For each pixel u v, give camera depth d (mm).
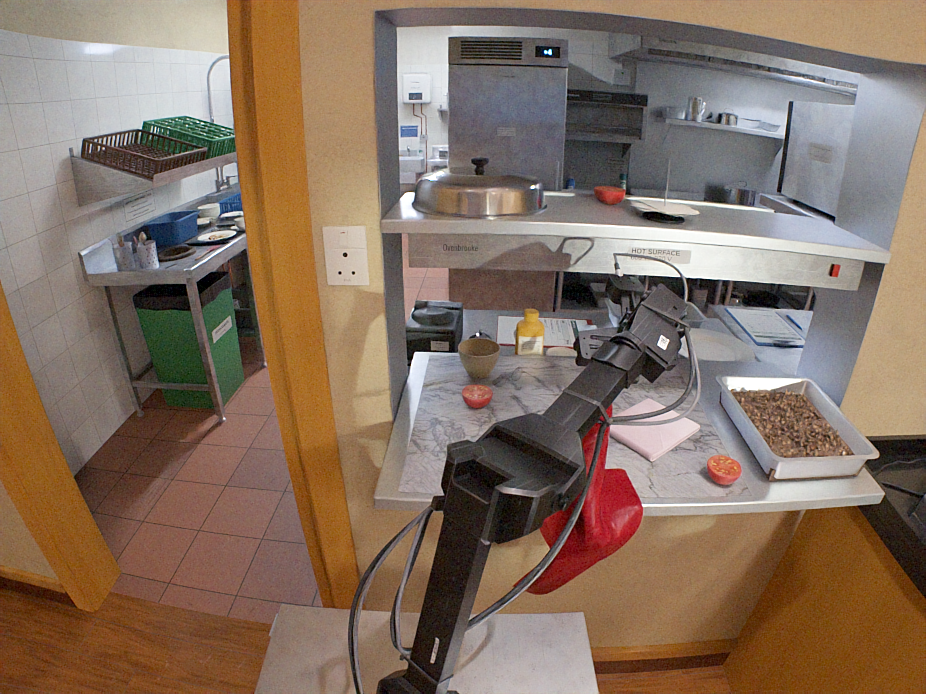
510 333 1641
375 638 716
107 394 2567
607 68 3525
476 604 1358
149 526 2021
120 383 2688
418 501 868
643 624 1380
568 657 685
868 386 981
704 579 1280
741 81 3449
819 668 975
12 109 1708
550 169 3125
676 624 1379
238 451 2529
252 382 3151
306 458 1128
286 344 998
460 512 415
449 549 426
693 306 1708
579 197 1083
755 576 1274
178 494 2218
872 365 957
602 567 1264
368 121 813
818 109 1172
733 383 1114
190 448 2534
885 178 826
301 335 987
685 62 3300
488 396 1102
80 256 2271
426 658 454
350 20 736
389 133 915
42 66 1823
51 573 1523
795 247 840
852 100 3386
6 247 1780
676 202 1091
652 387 1194
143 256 2426
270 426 2733
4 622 1482
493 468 421
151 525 2027
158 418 2768
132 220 2706
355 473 1159
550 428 476
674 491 873
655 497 861
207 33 3202
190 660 1479
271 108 792
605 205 1010
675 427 1027
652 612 1351
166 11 2662
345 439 1116
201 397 2836
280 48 745
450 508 422
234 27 792
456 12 758
